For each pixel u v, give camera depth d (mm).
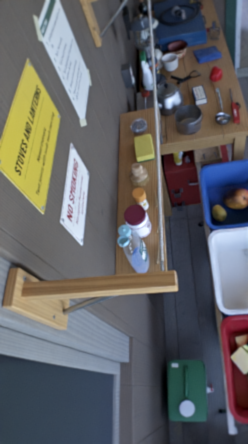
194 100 1762
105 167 1012
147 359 1324
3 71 478
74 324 673
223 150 1989
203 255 2154
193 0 2141
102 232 897
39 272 524
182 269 2139
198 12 2024
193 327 1937
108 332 896
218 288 1329
